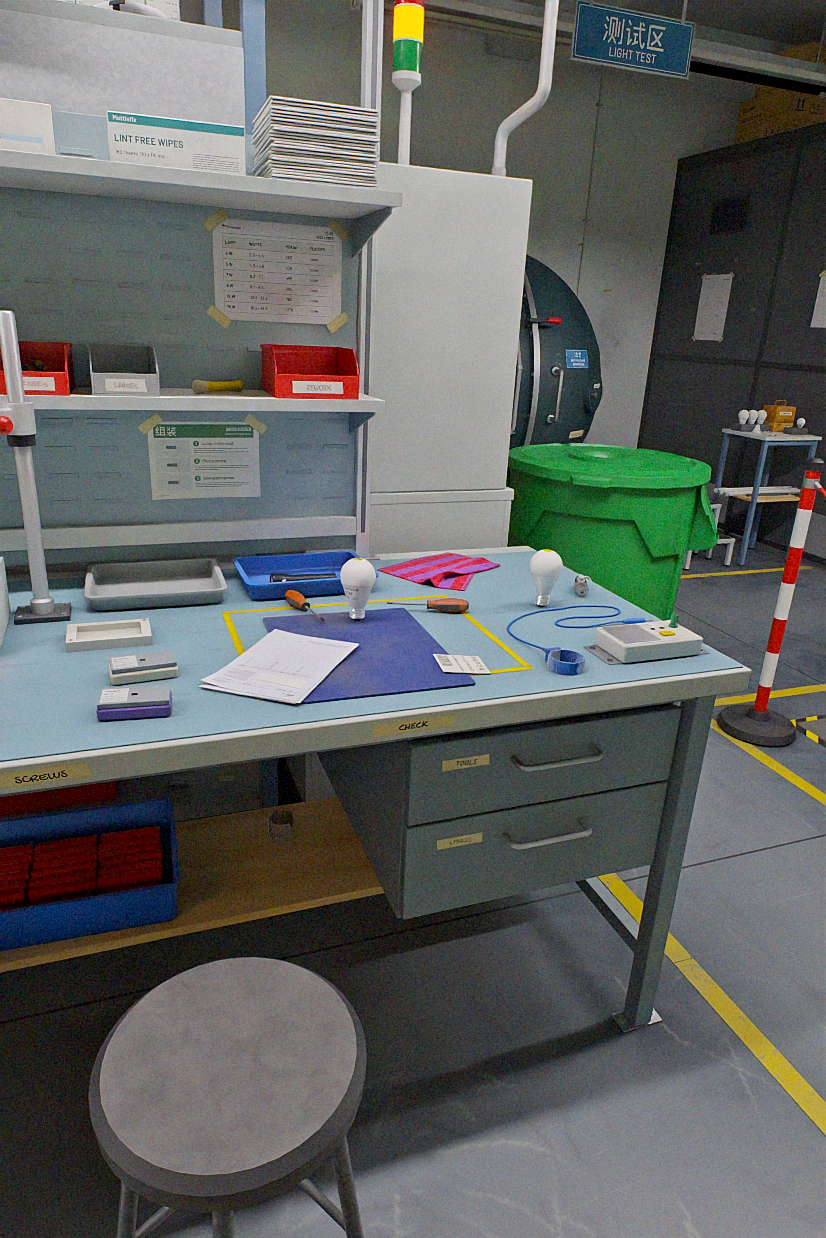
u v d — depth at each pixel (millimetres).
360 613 1344
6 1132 1292
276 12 4528
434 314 1714
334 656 1191
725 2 5002
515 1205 1221
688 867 2018
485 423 1843
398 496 1832
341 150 1253
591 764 1282
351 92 4799
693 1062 1476
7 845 1608
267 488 1613
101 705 984
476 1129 1333
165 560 1544
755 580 4456
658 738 1314
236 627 1312
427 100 4960
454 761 1183
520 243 1725
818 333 4681
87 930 1425
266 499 1621
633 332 6013
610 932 1786
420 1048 1477
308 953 1685
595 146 5399
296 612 1391
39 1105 1338
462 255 1690
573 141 5359
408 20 1566
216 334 1480
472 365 1783
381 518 1836
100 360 1418
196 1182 758
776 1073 1461
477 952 1711
